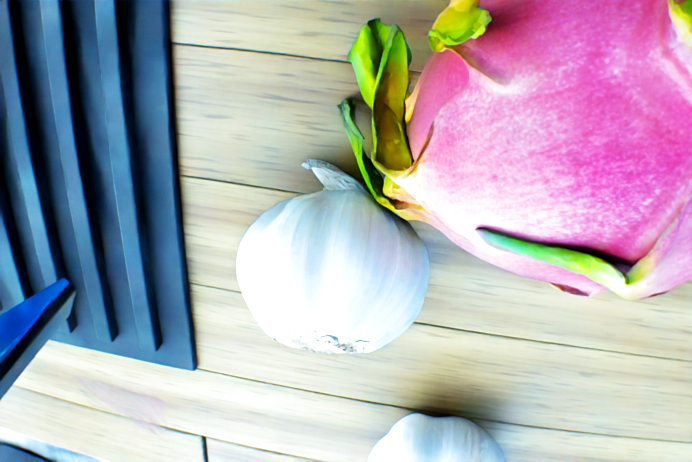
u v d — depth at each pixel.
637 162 0.080
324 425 0.224
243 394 0.222
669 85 0.075
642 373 0.188
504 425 0.209
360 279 0.134
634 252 0.088
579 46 0.082
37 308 0.099
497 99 0.090
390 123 0.119
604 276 0.090
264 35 0.153
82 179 0.174
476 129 0.094
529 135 0.087
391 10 0.145
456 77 0.099
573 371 0.192
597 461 0.213
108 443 0.257
